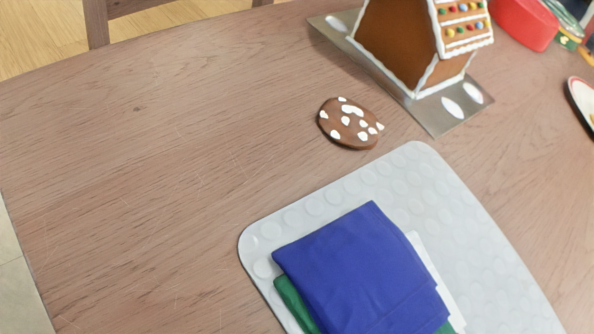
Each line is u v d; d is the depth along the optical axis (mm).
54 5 1805
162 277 319
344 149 394
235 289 316
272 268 323
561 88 518
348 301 291
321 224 345
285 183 369
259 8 525
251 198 360
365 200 360
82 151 382
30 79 434
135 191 360
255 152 387
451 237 341
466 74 484
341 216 342
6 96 420
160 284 316
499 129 432
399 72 446
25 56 1594
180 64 451
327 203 357
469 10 379
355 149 395
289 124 408
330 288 296
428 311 288
